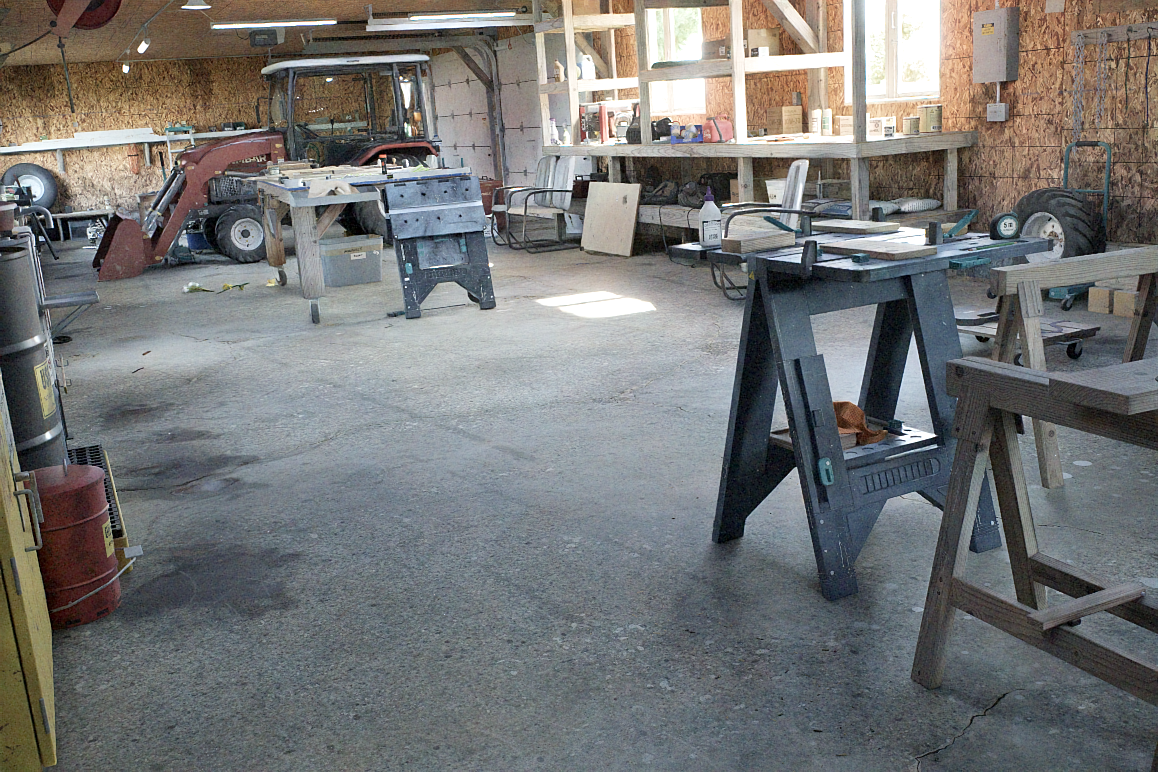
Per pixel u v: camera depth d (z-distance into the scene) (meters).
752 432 3.388
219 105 17.978
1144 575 3.097
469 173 8.221
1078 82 7.122
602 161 13.276
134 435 5.376
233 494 4.379
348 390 5.977
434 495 4.194
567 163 11.371
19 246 4.046
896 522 3.605
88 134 17.070
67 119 17.112
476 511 3.990
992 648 2.760
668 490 4.061
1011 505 2.620
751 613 3.042
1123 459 4.036
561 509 3.947
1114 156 6.974
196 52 16.752
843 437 3.288
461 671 2.840
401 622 3.145
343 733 2.589
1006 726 2.422
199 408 5.820
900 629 2.891
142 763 2.526
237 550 3.783
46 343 4.225
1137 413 2.140
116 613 3.346
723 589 3.205
